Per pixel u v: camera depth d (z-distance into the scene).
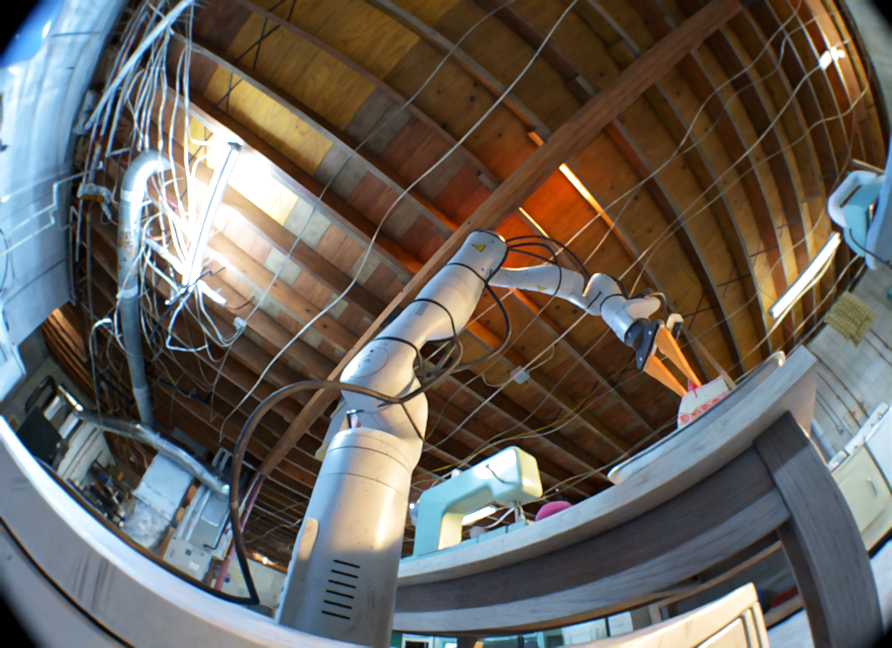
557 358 2.595
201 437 3.424
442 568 0.387
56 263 1.544
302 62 1.396
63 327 2.370
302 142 1.700
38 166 0.726
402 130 1.688
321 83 1.491
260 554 6.960
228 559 2.172
